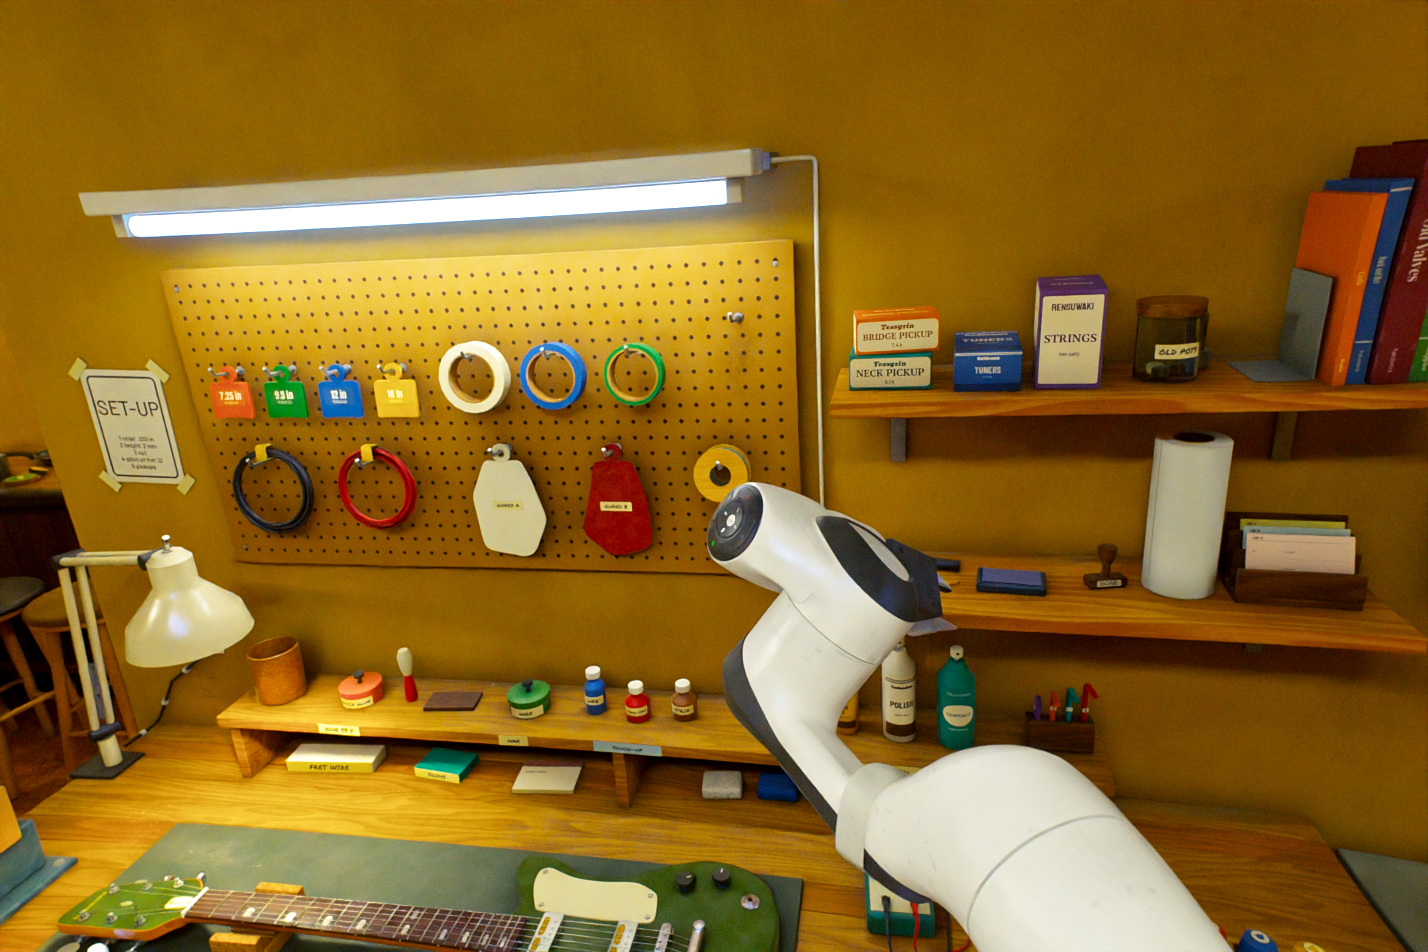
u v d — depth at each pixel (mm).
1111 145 1115
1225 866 1268
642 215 1266
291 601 1640
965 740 1316
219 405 1460
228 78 1335
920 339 1110
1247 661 1291
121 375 1550
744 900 1187
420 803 1506
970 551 1325
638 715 1433
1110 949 434
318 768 1608
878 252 1213
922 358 1109
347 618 1625
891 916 1174
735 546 719
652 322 1292
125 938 1247
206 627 1232
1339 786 1324
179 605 1231
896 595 682
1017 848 482
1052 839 476
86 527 1683
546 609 1526
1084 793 502
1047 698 1377
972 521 1310
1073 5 1077
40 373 1587
